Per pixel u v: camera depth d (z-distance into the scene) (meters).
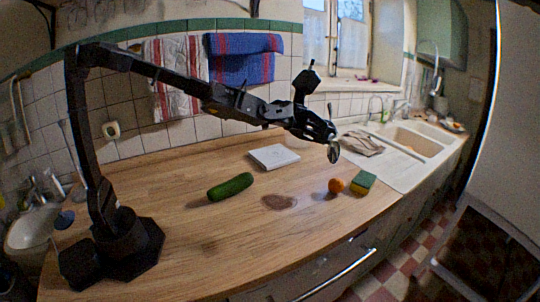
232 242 0.442
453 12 0.878
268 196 0.594
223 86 0.326
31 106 0.393
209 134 0.835
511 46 0.294
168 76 0.272
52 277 0.242
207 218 0.509
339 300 1.030
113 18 0.463
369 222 0.505
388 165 0.778
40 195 0.483
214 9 0.622
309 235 0.460
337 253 0.553
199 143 0.823
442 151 0.875
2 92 0.230
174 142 0.777
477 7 0.914
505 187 0.483
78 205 0.495
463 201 0.737
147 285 0.317
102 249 0.314
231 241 0.445
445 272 0.831
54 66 0.402
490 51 1.029
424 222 1.533
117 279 0.307
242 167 0.740
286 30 0.778
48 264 0.267
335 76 1.371
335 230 0.470
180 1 0.552
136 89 0.619
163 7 0.535
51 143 0.499
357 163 0.763
